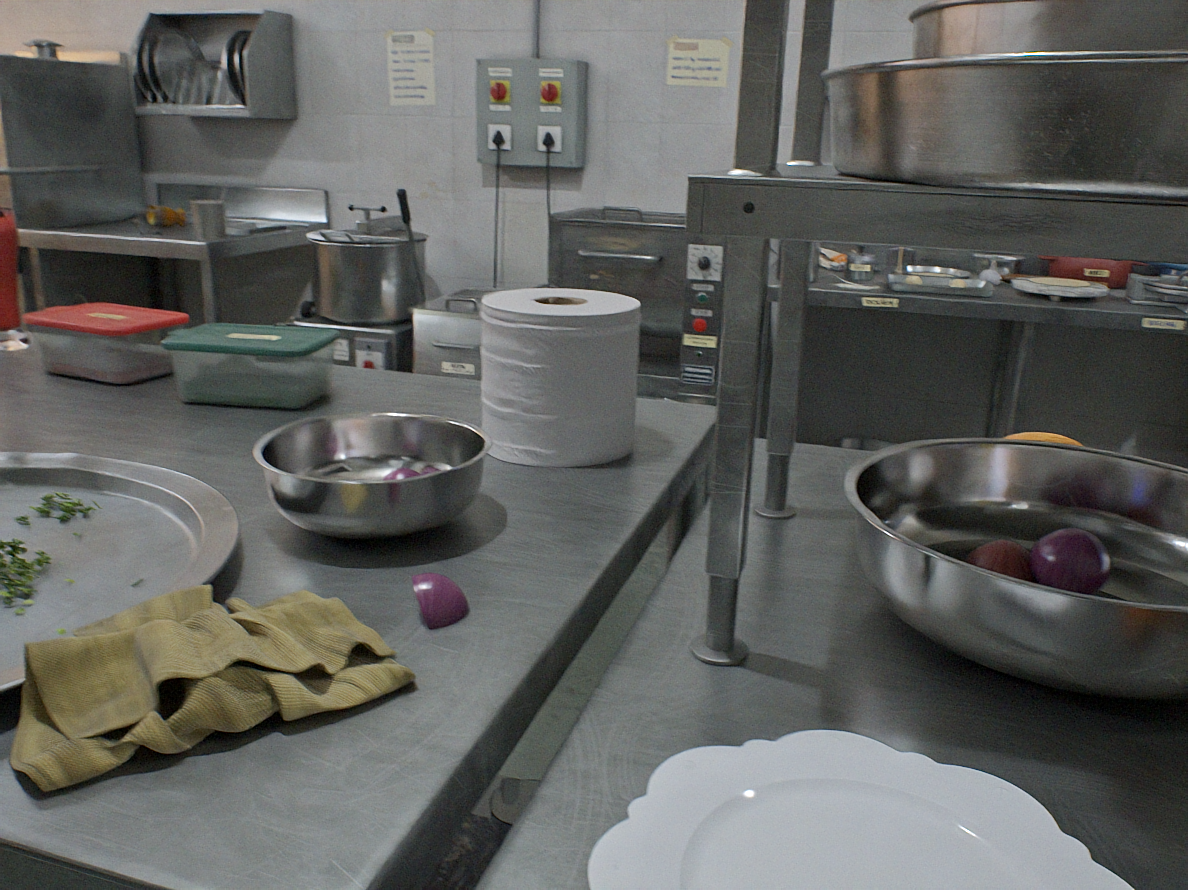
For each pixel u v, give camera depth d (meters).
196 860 0.512
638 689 0.756
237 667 0.620
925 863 0.571
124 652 0.654
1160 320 2.542
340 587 0.819
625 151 3.537
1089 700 0.759
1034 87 0.543
